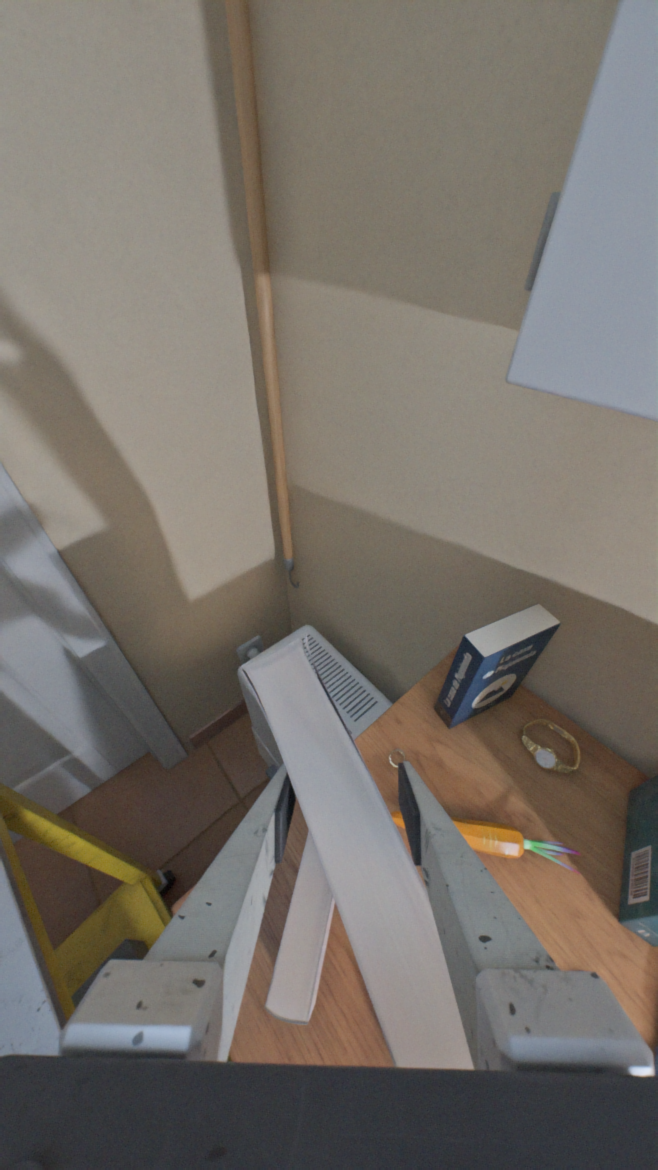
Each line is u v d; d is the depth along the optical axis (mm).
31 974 315
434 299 412
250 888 80
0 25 358
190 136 483
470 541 522
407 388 490
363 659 943
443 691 480
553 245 192
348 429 611
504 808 429
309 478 764
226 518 840
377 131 382
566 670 495
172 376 616
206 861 1021
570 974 58
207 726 1215
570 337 203
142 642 865
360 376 542
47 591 651
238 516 859
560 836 410
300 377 645
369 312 483
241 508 853
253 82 438
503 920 70
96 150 437
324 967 334
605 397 203
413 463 538
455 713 468
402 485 574
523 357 224
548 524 426
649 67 146
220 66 469
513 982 56
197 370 637
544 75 278
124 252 499
